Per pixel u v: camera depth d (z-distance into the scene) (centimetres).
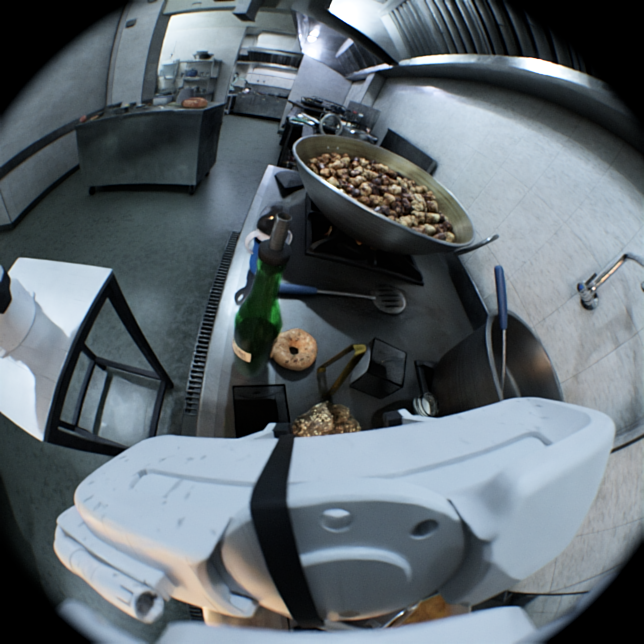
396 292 64.0
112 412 85.7
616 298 25.9
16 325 20.9
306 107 194.0
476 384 33.9
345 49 164.8
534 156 44.1
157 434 90.5
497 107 51.1
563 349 42.9
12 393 17.8
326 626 10.6
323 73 268.5
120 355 101.2
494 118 55.4
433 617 15.1
